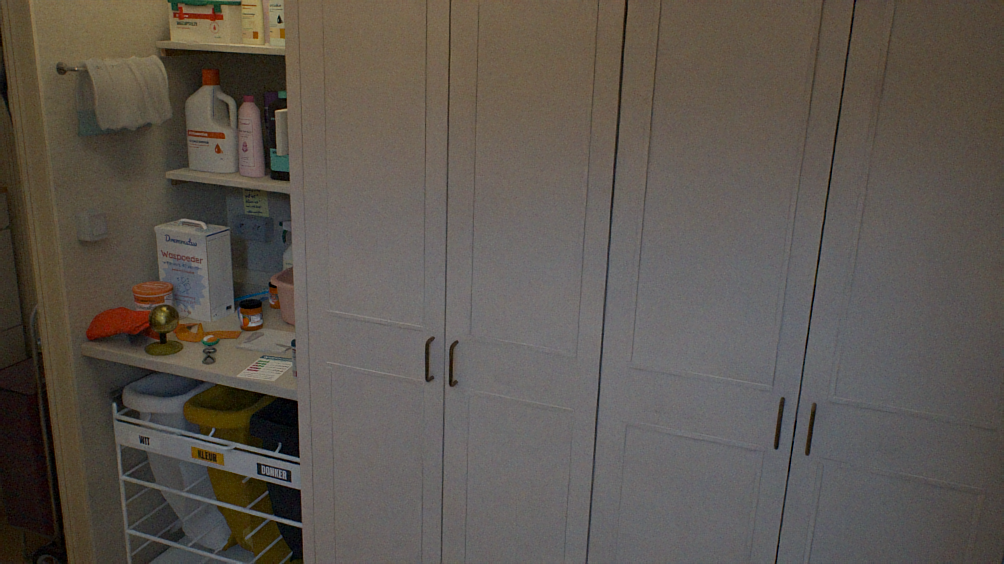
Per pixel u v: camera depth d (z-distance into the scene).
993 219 1.546
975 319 1.598
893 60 1.538
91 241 2.421
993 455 1.647
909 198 1.586
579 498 1.991
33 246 2.402
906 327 1.644
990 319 1.589
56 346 2.470
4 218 3.540
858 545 1.785
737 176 1.684
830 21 1.558
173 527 2.902
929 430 1.677
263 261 3.009
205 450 2.481
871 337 1.671
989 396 1.623
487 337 1.968
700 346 1.797
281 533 2.619
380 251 2.012
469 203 1.898
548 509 2.028
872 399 1.700
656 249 1.778
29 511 2.791
